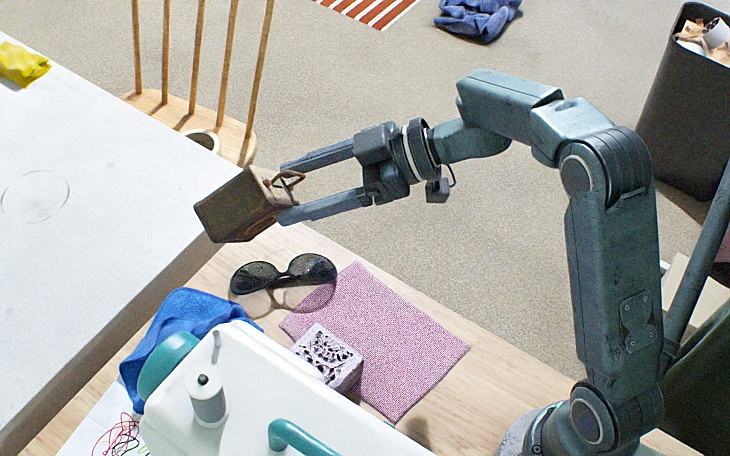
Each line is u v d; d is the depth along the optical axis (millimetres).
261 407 512
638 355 560
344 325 890
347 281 932
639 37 2648
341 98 2272
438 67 2411
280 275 896
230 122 1515
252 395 517
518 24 2621
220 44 2412
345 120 2208
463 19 2549
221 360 533
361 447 498
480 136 692
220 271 928
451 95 2322
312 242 969
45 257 920
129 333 944
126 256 932
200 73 2307
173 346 555
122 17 2485
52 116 1091
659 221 2041
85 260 923
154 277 915
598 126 546
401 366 860
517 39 2557
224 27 2476
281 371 531
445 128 716
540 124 553
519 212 2020
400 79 2354
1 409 780
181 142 1072
